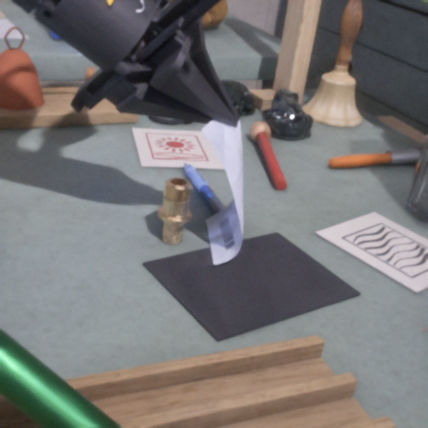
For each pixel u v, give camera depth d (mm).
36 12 406
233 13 2575
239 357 376
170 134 733
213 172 659
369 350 430
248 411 345
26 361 291
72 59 821
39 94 715
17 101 696
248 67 941
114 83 447
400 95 2060
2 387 286
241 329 429
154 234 530
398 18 2035
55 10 400
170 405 351
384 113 2132
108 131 722
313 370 392
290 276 496
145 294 453
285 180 640
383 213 625
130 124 751
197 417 331
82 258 484
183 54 414
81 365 381
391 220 614
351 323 455
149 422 322
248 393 350
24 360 290
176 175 640
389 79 2096
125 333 413
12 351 290
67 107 726
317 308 464
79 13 401
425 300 495
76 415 290
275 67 961
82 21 404
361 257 537
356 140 806
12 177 588
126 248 505
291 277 495
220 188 627
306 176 682
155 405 349
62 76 825
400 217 622
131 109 454
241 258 510
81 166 630
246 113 832
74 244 500
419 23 1960
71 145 673
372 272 522
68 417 289
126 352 396
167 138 720
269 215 589
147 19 417
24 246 488
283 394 352
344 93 844
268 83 1002
